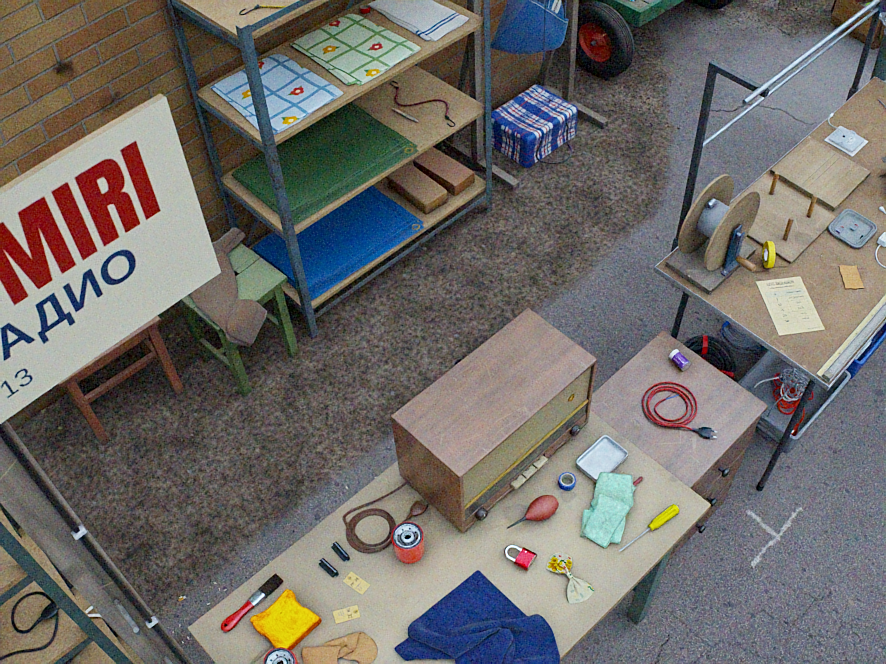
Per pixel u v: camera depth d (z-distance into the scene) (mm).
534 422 2172
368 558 2230
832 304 2648
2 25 2494
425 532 2265
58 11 2600
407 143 3471
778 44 4743
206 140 3271
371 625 2121
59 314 873
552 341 2244
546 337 2252
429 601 2151
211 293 3211
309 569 2219
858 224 2844
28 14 2534
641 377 2685
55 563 1098
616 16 4292
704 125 2474
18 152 2786
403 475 2328
